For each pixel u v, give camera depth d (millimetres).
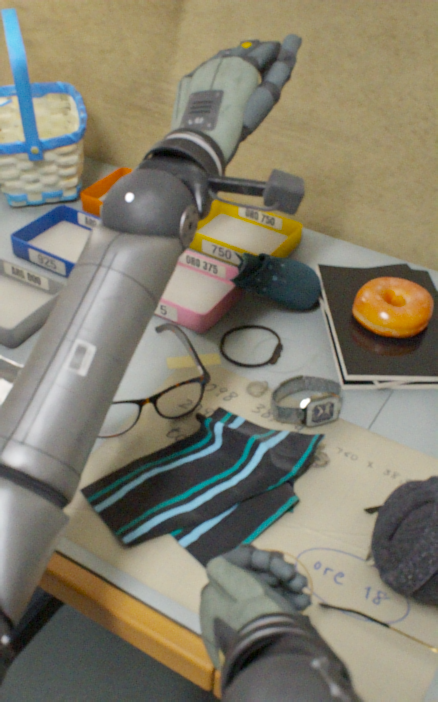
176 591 627
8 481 452
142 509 682
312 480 724
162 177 559
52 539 465
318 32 935
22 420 476
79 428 488
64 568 641
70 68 1174
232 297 918
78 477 491
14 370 811
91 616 638
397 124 945
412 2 858
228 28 996
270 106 651
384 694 566
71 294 522
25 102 966
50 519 461
